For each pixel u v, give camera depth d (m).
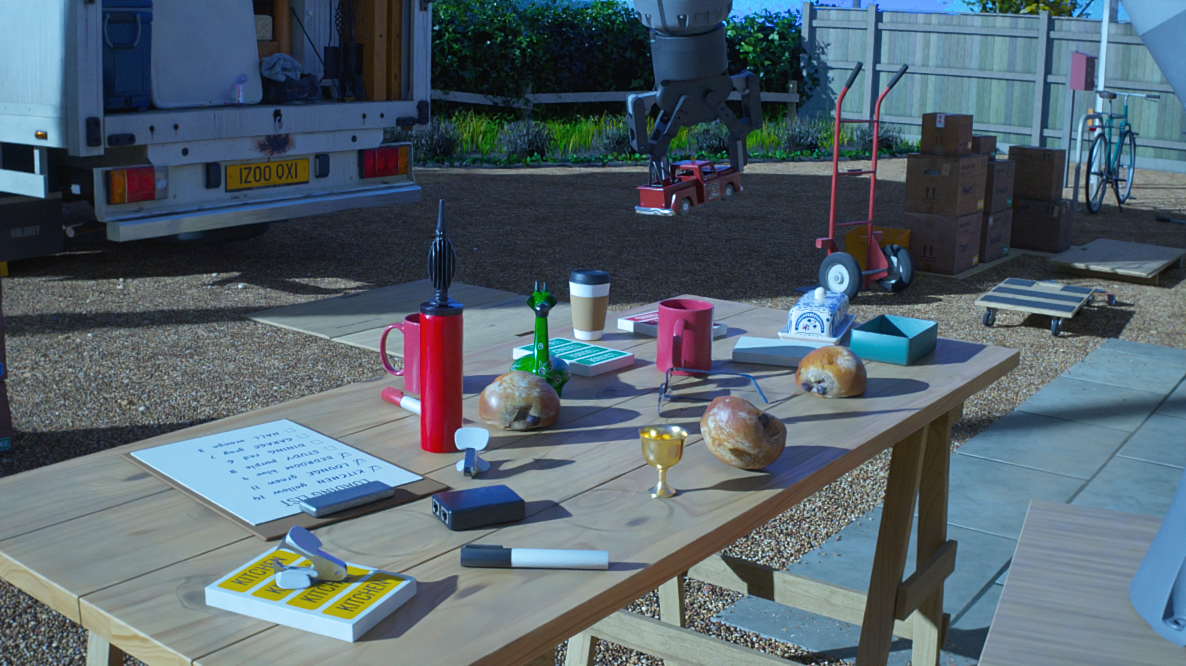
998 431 4.150
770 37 16.979
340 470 1.361
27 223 6.167
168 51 5.812
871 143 15.195
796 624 2.717
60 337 5.002
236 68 6.142
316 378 4.577
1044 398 4.566
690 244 7.831
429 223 8.380
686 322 1.792
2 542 1.130
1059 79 15.376
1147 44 0.984
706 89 1.272
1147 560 1.065
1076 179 10.302
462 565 1.133
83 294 5.868
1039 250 7.968
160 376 4.505
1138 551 1.187
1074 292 5.978
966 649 2.600
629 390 1.736
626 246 7.686
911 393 1.758
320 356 4.870
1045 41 15.346
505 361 1.869
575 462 1.434
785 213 9.429
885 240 6.687
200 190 5.810
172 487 1.301
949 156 6.939
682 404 1.676
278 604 1.007
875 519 3.343
